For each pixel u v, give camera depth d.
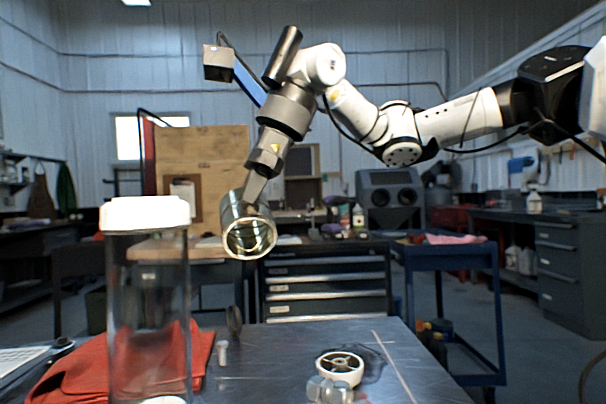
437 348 1.819
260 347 0.556
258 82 0.618
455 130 0.697
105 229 0.330
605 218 2.572
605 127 0.501
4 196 4.287
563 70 0.588
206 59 0.532
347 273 1.674
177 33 5.498
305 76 0.565
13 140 4.460
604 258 2.588
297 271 1.663
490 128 0.688
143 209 0.326
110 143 5.455
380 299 1.682
